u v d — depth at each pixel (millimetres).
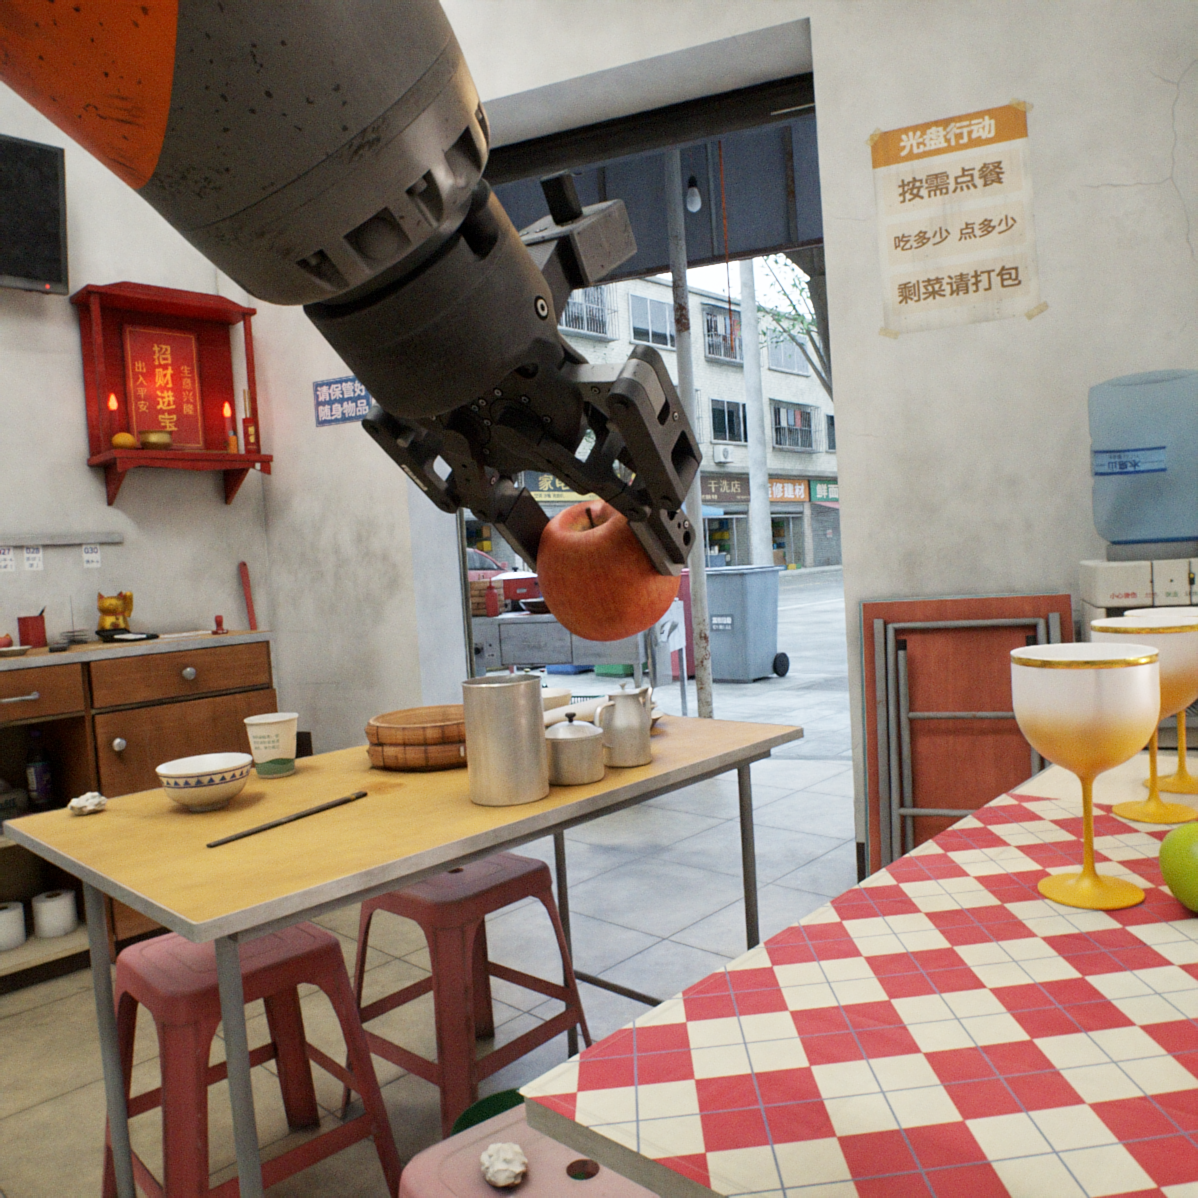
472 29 2984
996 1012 568
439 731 1363
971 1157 435
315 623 3362
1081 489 2447
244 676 2808
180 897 882
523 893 1701
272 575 3417
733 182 4348
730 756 1380
